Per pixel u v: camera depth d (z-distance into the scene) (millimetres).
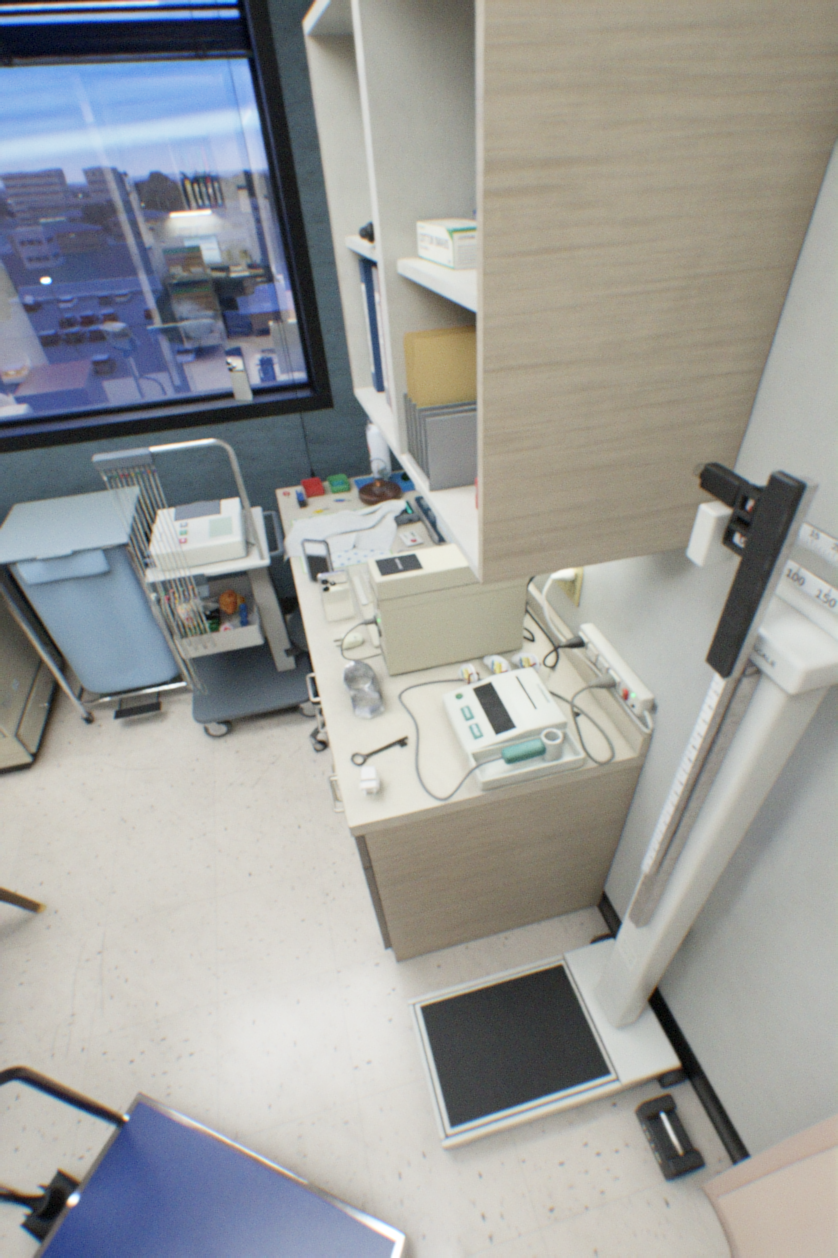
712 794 773
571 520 789
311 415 2316
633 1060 1336
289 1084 1405
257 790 2082
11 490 2221
